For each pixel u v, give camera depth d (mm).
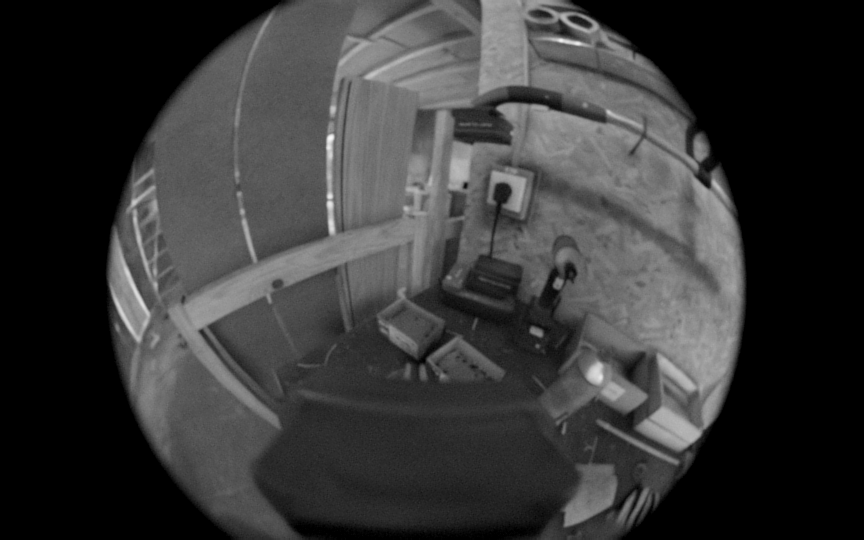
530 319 394
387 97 276
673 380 186
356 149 315
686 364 163
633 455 131
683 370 170
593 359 187
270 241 290
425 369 129
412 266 593
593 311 414
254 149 178
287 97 158
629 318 333
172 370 571
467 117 306
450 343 363
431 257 637
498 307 456
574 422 251
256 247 272
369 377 76
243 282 254
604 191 295
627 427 197
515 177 384
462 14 348
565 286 459
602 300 387
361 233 411
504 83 314
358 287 531
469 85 1950
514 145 403
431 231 593
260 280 281
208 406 592
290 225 307
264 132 173
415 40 955
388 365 364
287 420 55
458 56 1240
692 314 157
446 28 693
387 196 439
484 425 51
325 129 247
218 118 90
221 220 194
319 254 358
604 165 266
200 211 152
